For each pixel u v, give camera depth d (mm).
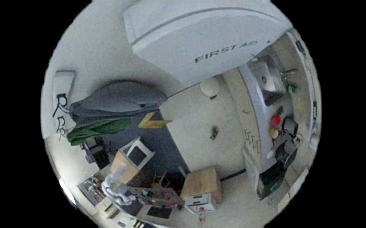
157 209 1143
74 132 323
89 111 242
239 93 1028
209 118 1669
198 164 1822
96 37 106
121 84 387
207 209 947
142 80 546
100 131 569
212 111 1645
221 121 1634
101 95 286
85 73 185
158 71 535
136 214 1079
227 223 493
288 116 559
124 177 1440
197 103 1678
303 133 299
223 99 1581
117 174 1024
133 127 2008
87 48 111
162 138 1893
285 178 482
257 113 680
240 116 1340
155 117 1863
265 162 693
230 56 244
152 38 86
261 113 670
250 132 1065
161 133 1882
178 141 1835
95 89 315
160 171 2037
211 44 143
